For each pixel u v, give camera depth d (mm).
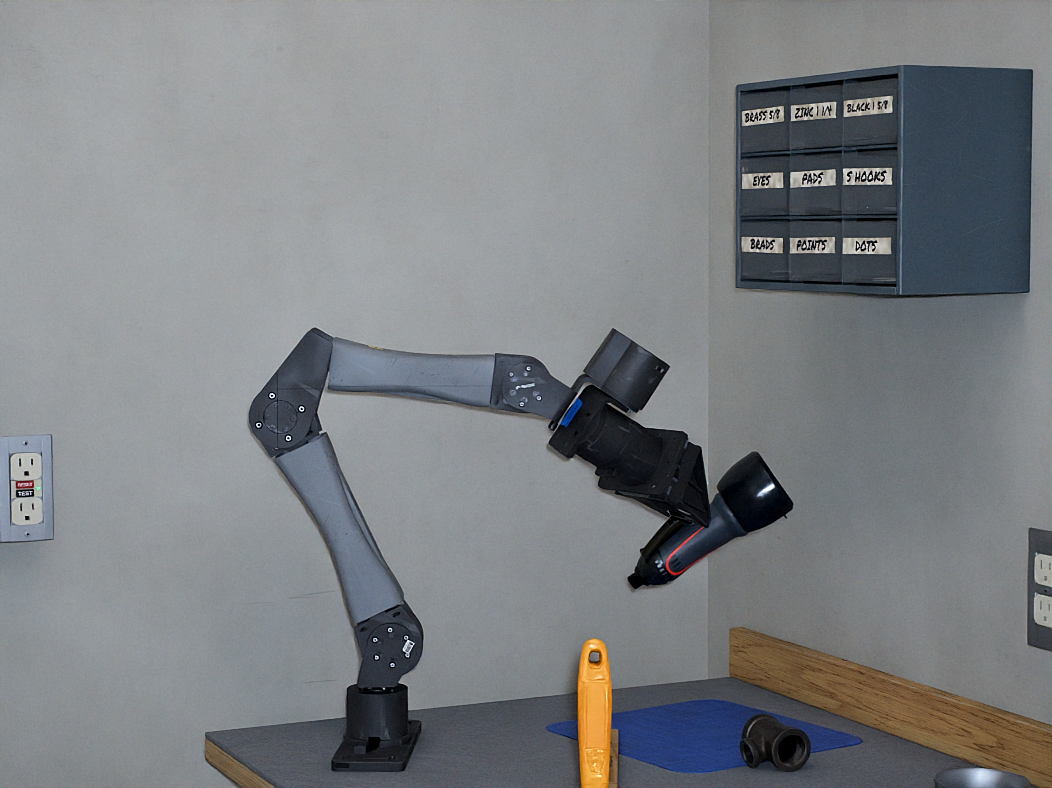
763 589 2645
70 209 2390
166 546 2462
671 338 2721
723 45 2684
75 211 2392
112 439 2427
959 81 2111
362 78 2524
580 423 2255
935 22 2290
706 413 2749
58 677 2419
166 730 2476
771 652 2568
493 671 2647
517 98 2609
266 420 2228
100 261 2408
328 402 2533
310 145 2502
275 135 2484
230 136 2461
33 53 2362
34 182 2371
